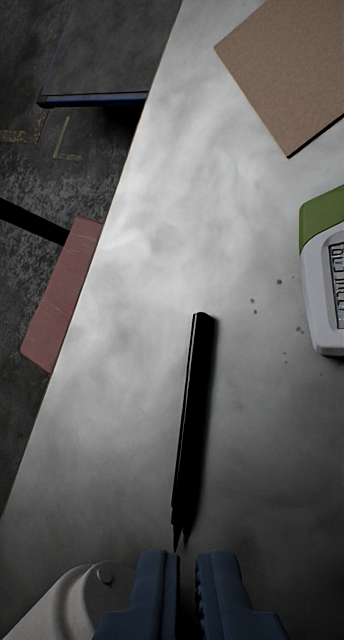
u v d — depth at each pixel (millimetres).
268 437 277
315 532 252
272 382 282
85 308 387
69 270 836
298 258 290
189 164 355
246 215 317
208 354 311
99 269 387
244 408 289
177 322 331
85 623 237
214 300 317
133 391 341
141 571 121
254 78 335
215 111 351
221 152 340
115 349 359
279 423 275
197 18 383
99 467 344
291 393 275
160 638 87
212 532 284
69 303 818
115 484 332
